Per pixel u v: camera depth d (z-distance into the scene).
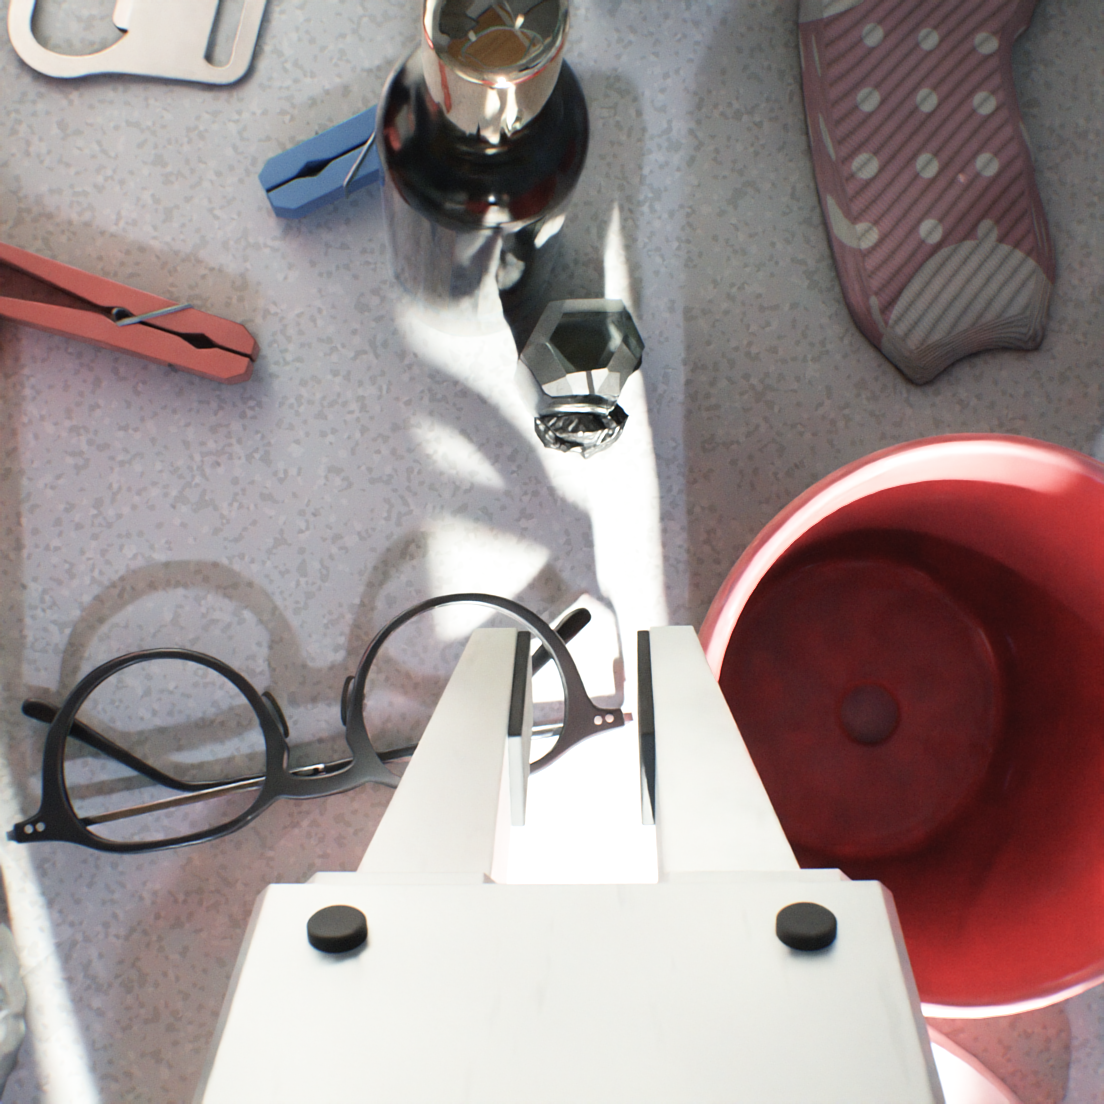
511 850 0.385
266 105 0.392
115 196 0.388
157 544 0.383
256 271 0.389
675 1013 0.150
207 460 0.386
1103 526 0.316
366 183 0.390
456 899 0.167
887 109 0.391
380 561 0.387
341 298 0.390
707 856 0.196
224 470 0.386
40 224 0.386
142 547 0.383
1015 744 0.380
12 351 0.384
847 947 0.158
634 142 0.398
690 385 0.395
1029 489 0.317
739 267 0.398
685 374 0.396
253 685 0.383
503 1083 0.142
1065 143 0.407
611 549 0.392
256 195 0.390
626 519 0.392
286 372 0.388
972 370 0.401
